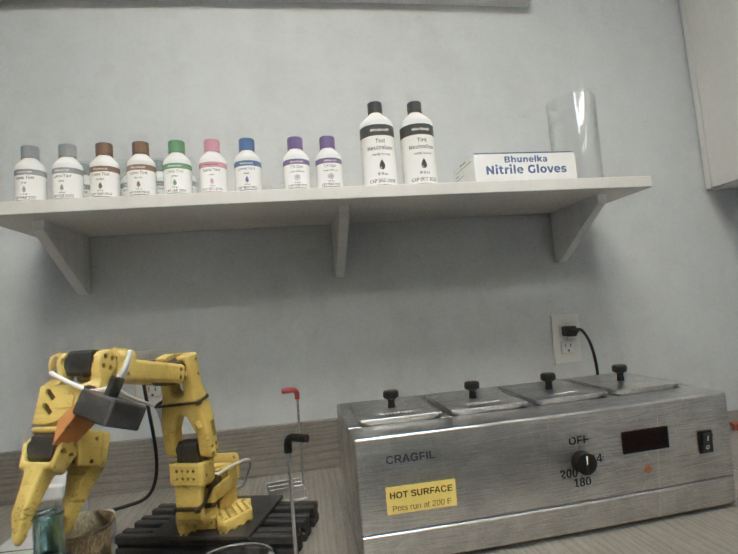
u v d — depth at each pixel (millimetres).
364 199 873
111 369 499
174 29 1072
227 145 1070
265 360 1048
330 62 1121
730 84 1147
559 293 1164
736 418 1136
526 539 633
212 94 1074
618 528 659
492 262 1144
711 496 679
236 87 1083
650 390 746
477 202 977
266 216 950
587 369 1160
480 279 1136
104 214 823
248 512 698
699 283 1225
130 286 1017
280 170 1084
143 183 850
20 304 981
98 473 483
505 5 1196
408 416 686
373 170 930
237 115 1079
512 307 1143
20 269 986
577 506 647
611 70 1234
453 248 1132
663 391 736
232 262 1053
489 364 1123
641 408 672
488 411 710
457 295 1124
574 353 1152
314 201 858
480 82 1174
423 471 619
